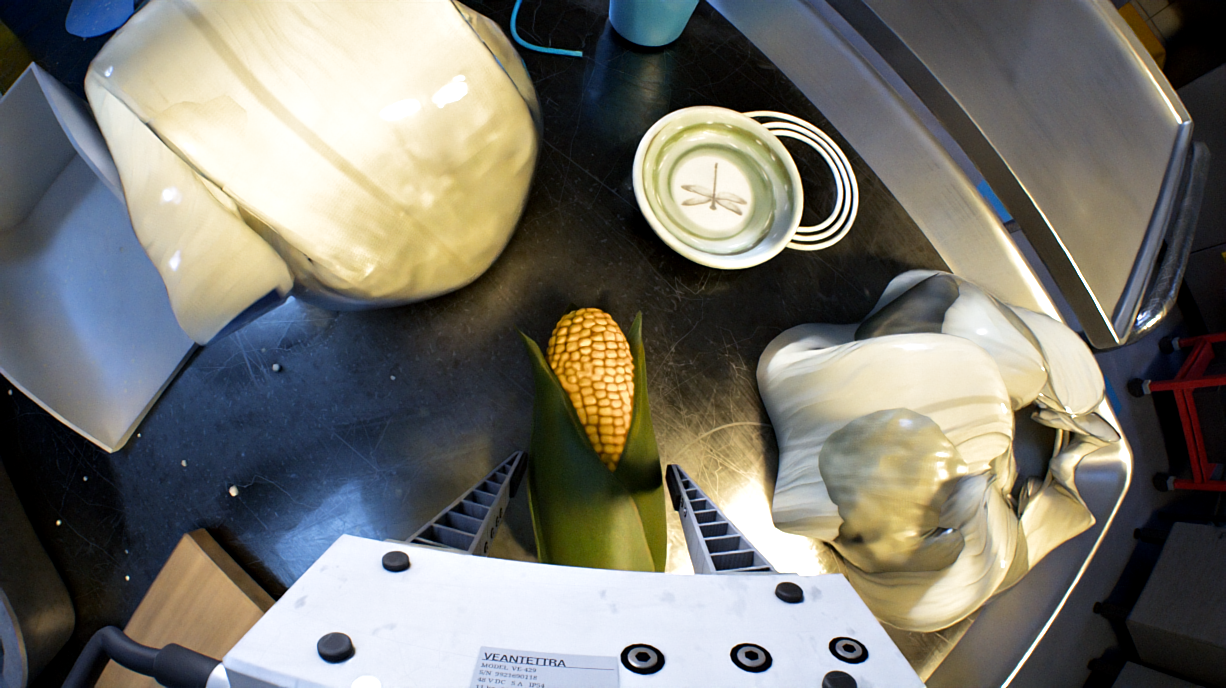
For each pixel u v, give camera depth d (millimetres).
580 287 263
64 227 231
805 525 229
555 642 80
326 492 232
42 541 201
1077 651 1112
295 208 137
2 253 208
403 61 141
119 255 235
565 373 204
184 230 125
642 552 189
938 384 182
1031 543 193
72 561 203
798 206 256
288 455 233
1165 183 373
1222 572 786
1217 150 895
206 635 194
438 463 241
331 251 148
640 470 196
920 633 250
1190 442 1067
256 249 137
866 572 228
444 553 105
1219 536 862
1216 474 1307
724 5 301
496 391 250
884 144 286
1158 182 372
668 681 72
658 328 263
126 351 227
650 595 97
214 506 223
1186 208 329
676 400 258
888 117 277
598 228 269
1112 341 309
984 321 189
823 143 291
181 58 103
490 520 149
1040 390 170
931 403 184
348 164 143
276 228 136
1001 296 278
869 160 295
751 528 251
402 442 241
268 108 122
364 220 155
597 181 273
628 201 273
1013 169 313
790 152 290
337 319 247
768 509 254
